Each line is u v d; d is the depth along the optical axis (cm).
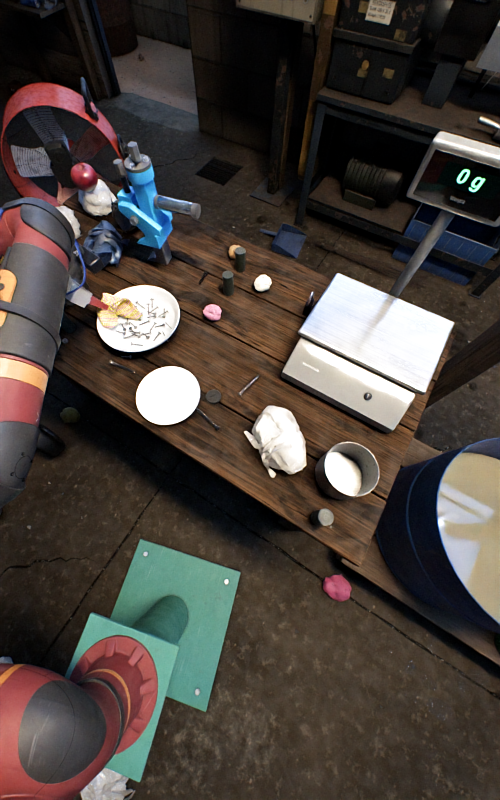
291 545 135.3
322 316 74.7
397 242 191.4
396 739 109.5
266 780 105.7
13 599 128.3
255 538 136.6
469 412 159.8
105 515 141.3
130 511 141.9
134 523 139.8
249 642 121.4
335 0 129.5
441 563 81.4
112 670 63.8
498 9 115.4
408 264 70.5
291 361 75.1
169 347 84.0
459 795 103.7
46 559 134.2
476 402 162.0
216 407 76.6
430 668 117.4
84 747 42.2
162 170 247.8
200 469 149.4
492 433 155.0
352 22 132.6
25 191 178.0
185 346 84.0
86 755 42.6
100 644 71.2
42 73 303.6
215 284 93.1
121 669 65.2
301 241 212.6
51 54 290.5
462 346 176.3
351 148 219.2
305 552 134.1
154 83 306.4
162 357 82.7
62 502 143.9
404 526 97.8
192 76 311.3
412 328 72.9
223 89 233.9
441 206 57.3
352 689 115.2
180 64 322.3
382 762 107.1
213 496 144.2
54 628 124.0
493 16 117.1
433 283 195.8
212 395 77.0
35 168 178.3
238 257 89.6
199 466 150.0
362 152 180.3
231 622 124.1
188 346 84.0
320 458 69.9
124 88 303.0
